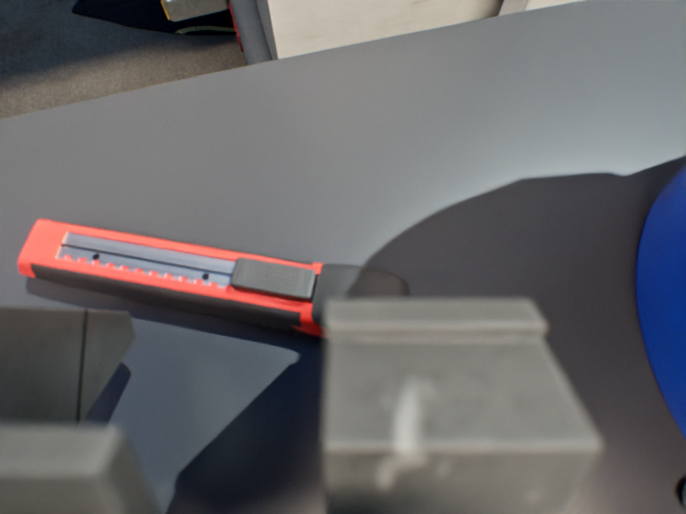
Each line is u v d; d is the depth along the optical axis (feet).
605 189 0.675
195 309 0.563
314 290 0.541
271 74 0.774
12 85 4.052
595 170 0.689
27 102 3.968
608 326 0.594
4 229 0.665
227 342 0.594
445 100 0.746
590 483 0.521
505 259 0.634
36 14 4.416
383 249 0.643
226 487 0.526
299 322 0.530
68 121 0.743
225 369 0.580
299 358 0.584
